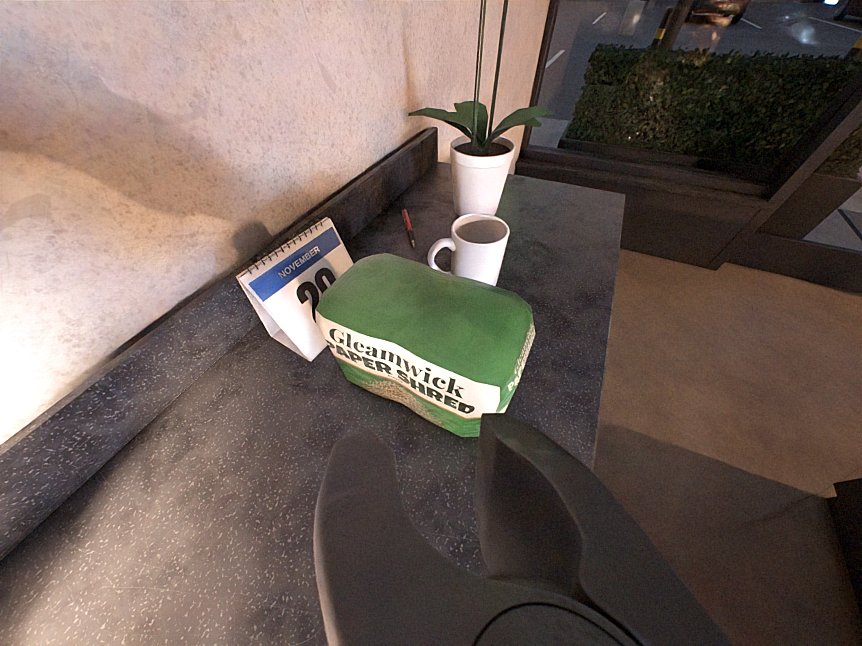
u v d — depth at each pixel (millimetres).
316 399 338
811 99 1362
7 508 239
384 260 280
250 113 340
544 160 1800
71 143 227
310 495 275
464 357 209
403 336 226
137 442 311
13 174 207
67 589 234
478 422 246
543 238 528
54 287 244
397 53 530
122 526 262
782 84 1387
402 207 613
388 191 600
